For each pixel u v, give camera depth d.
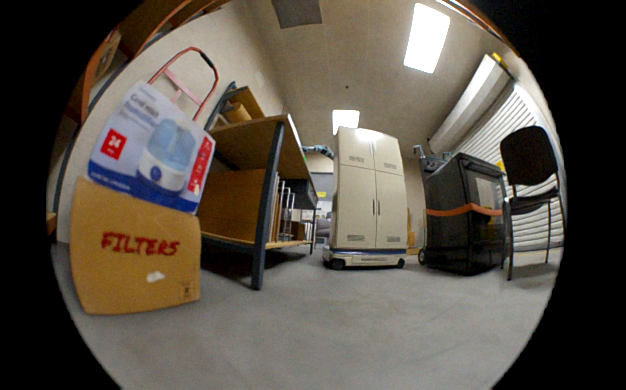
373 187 1.305
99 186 0.084
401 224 1.241
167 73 0.295
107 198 0.107
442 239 0.903
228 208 0.786
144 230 0.203
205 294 0.391
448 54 0.688
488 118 0.846
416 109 2.114
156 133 0.233
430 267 1.040
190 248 0.339
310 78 2.005
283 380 0.128
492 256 0.453
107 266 0.088
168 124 0.263
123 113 0.113
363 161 1.357
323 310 0.439
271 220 0.873
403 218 1.255
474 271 0.563
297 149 1.021
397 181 1.335
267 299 0.486
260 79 1.536
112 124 0.093
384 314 0.377
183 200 0.358
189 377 0.066
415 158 3.821
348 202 1.260
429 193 1.166
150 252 0.211
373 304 0.472
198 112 0.558
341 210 1.244
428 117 2.178
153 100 0.184
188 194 0.376
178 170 0.331
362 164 1.349
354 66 1.636
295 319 0.365
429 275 0.781
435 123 2.245
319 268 1.202
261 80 1.566
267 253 1.784
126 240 0.151
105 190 0.100
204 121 0.894
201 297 0.360
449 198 0.850
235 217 0.765
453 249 0.738
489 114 0.792
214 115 0.934
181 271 0.295
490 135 0.925
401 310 0.382
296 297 0.545
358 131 1.438
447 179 0.871
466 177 0.640
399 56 1.195
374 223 1.233
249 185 0.794
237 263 0.982
